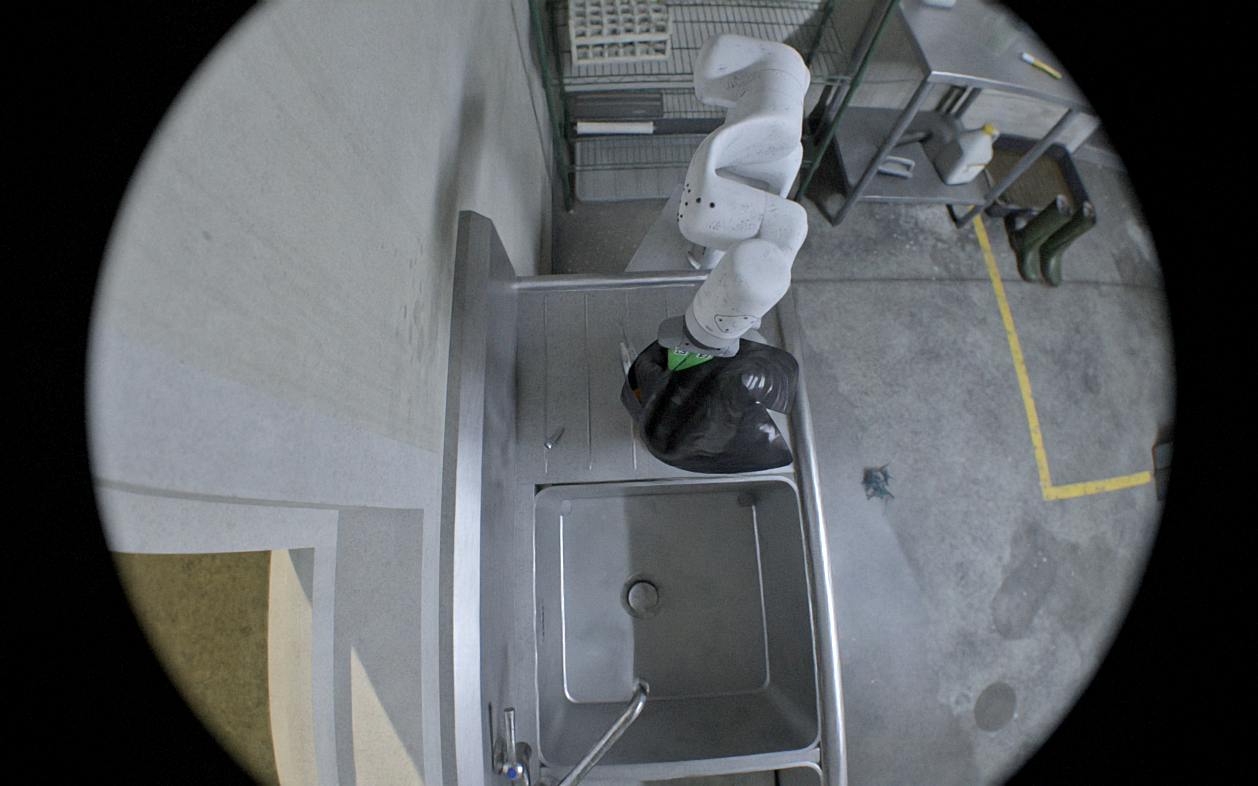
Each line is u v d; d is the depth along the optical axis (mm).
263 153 328
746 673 1122
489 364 791
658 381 767
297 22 345
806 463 927
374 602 541
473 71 890
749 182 939
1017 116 2062
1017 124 2116
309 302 394
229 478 289
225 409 289
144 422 223
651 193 2155
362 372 482
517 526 910
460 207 816
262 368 333
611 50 1450
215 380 281
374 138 507
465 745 601
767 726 915
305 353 387
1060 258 2011
